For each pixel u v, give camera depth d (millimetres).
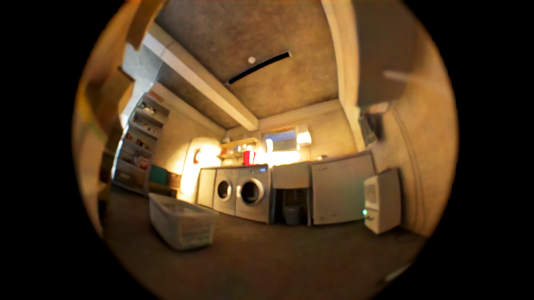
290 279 243
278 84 2038
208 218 604
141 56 1025
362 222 741
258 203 1496
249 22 1048
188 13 742
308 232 884
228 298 104
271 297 132
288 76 1861
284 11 888
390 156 608
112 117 200
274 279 253
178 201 848
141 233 257
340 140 1843
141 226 326
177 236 365
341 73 1458
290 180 1453
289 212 1301
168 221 387
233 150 3086
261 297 132
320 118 2227
